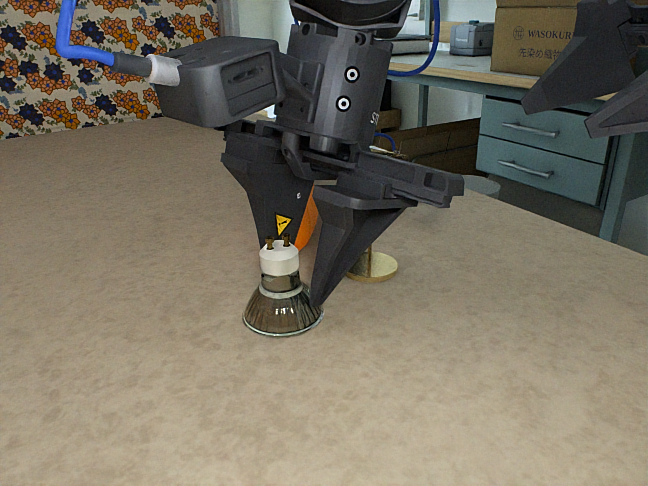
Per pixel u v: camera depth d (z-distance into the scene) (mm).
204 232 431
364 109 261
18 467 206
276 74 216
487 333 287
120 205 499
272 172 303
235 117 208
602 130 238
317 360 270
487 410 232
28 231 445
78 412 237
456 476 199
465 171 2150
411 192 246
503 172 1454
